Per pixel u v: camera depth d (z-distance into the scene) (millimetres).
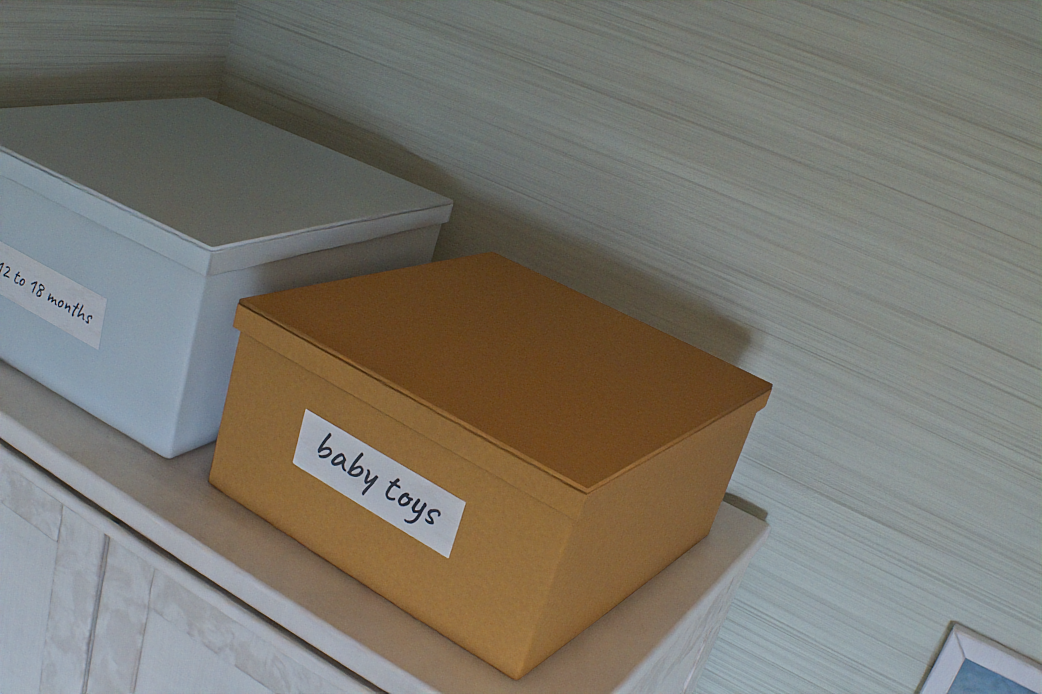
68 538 1023
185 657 986
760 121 1250
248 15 1530
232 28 1545
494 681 901
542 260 1397
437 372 960
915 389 1224
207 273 991
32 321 1100
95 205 1032
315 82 1499
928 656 1265
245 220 1073
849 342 1248
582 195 1359
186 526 971
